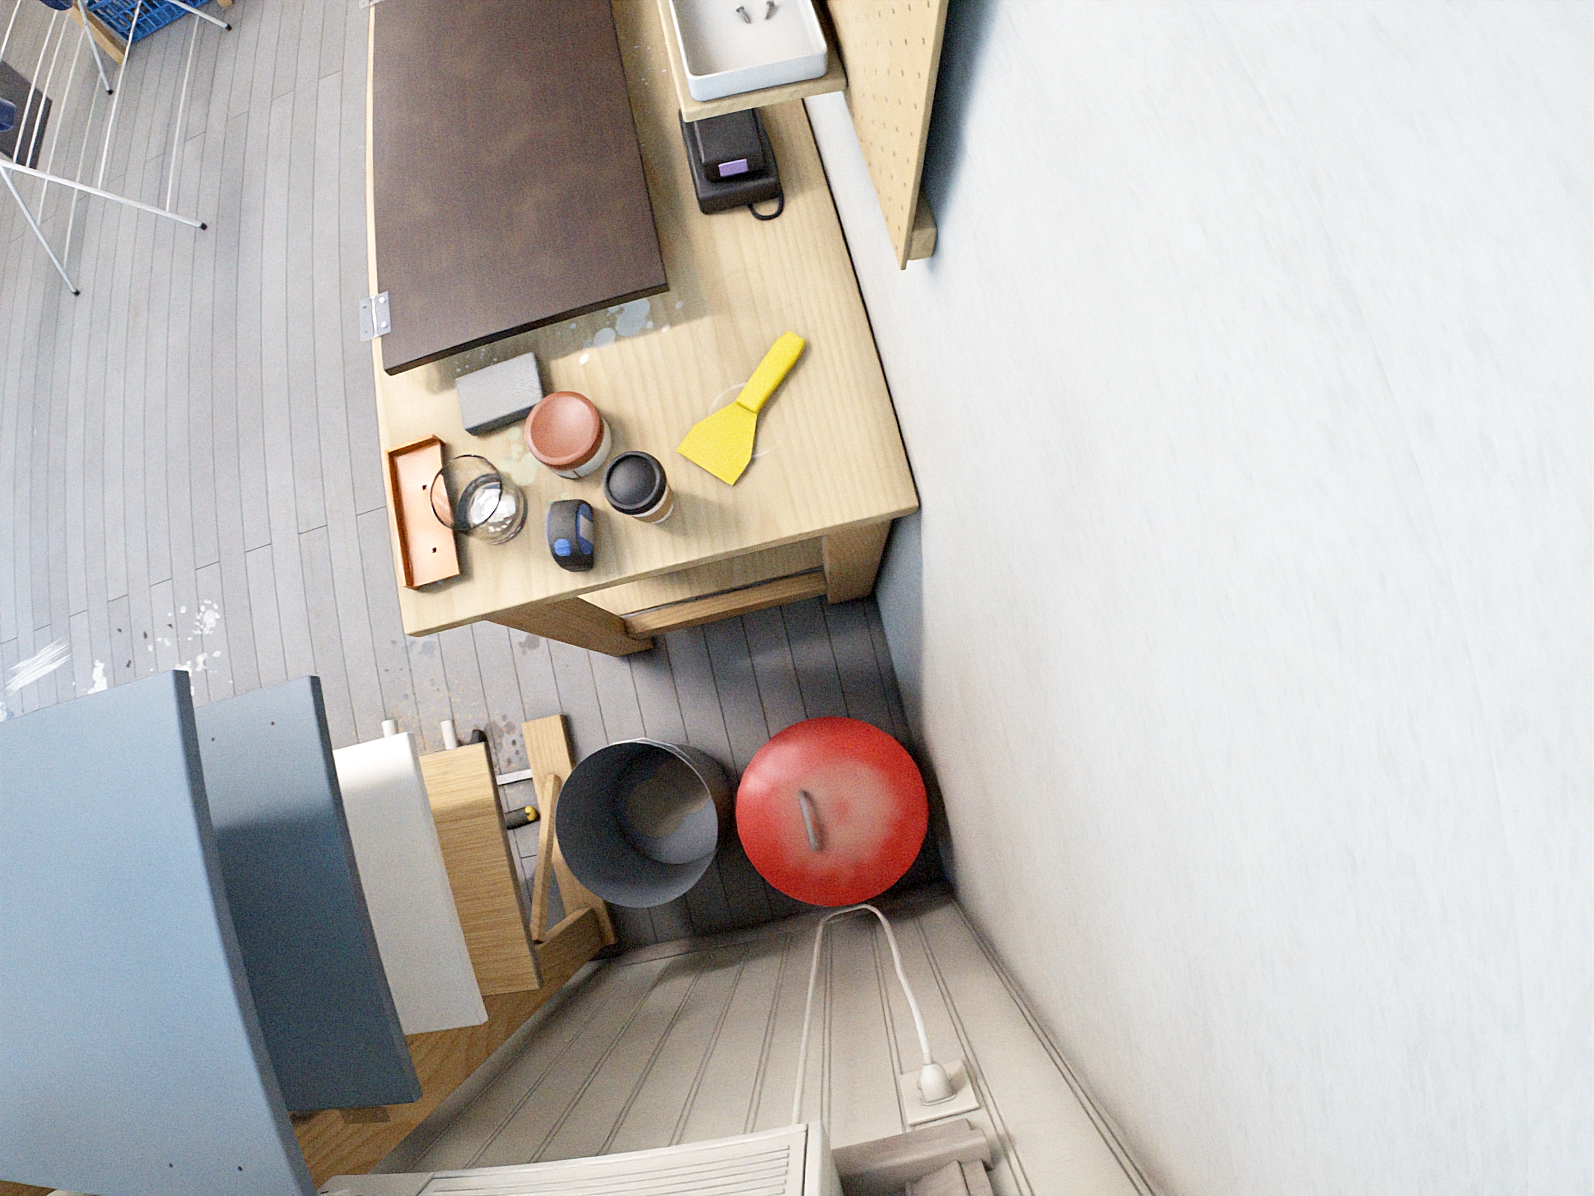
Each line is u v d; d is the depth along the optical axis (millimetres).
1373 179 154
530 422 866
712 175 906
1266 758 282
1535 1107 147
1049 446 445
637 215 883
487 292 872
